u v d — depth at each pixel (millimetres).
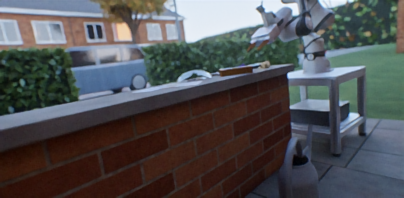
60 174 543
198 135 851
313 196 877
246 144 1064
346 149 1422
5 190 476
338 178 1126
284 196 895
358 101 1571
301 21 1157
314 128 1428
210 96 889
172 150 770
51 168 530
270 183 1159
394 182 1049
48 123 497
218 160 932
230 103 974
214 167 917
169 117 757
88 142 584
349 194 999
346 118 1538
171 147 767
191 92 780
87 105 640
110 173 626
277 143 1268
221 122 938
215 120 913
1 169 471
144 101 658
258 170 1142
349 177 1123
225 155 962
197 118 845
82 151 575
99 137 603
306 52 1538
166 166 755
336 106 1283
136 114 643
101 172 609
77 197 570
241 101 1027
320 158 1350
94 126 593
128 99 650
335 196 996
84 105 649
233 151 998
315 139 1638
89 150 586
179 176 794
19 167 490
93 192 596
